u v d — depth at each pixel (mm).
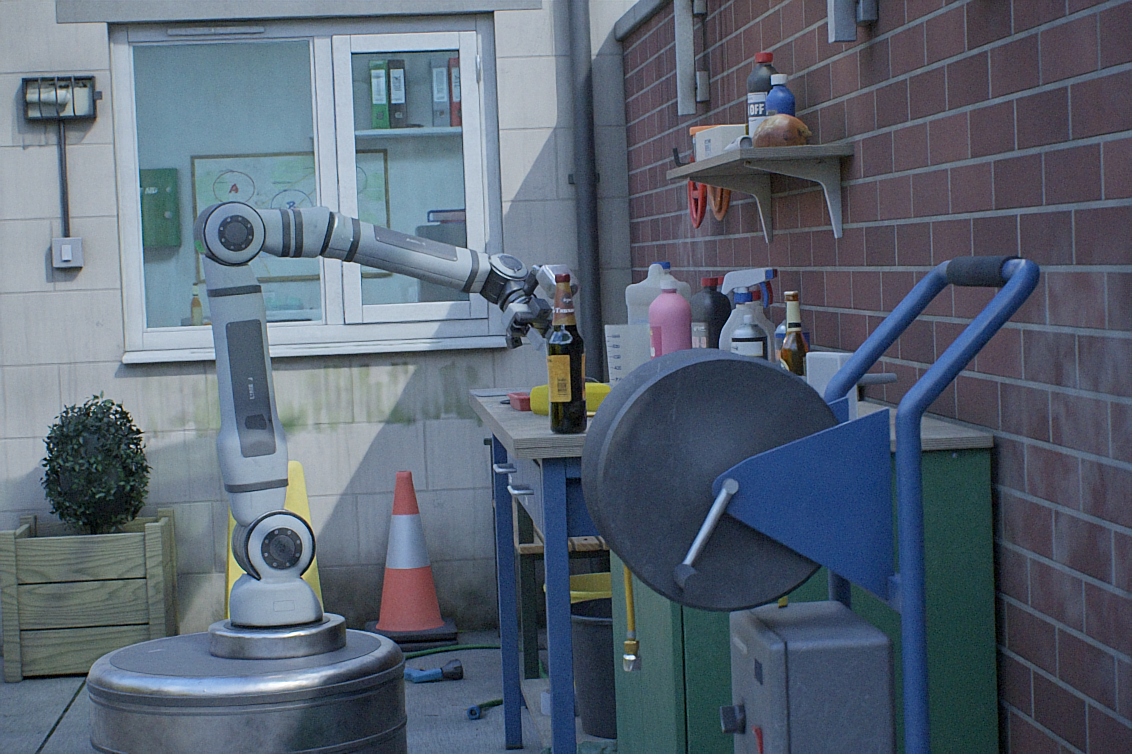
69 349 6965
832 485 2240
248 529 4199
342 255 4271
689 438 2241
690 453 2242
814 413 2250
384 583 6873
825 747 2223
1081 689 2761
